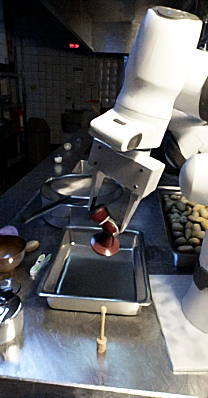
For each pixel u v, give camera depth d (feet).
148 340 1.837
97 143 1.452
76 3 9.515
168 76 1.113
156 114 1.197
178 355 1.715
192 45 1.094
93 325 1.928
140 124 1.203
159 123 1.231
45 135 16.090
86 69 17.817
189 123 1.961
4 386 1.579
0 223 3.238
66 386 1.537
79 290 2.239
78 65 17.767
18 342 1.769
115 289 2.274
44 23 16.996
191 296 1.993
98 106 18.653
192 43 1.088
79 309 2.004
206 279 1.817
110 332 1.880
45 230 3.230
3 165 11.982
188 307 2.006
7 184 12.895
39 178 4.854
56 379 1.560
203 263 1.851
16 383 1.559
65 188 3.911
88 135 9.399
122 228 1.575
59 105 18.840
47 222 3.420
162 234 3.295
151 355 1.734
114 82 17.983
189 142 2.484
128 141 1.136
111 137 1.133
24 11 16.834
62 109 18.928
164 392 1.525
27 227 3.274
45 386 1.547
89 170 6.289
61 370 1.611
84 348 1.755
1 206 3.680
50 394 1.572
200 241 2.738
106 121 1.193
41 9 16.719
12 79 14.379
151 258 2.735
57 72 18.037
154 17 1.059
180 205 3.379
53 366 1.631
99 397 1.546
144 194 1.367
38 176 4.955
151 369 1.647
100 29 13.661
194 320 1.939
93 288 2.271
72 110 18.853
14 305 1.791
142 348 1.778
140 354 1.737
